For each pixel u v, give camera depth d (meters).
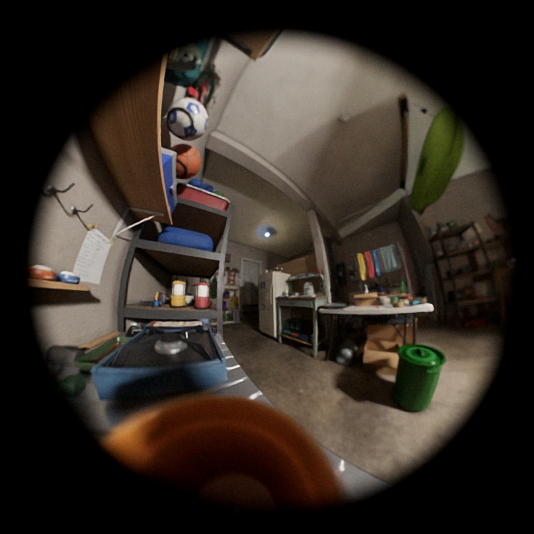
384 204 1.603
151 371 0.076
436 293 0.773
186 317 0.436
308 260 2.060
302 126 0.636
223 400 0.052
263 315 2.063
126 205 0.192
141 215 0.284
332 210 2.231
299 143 0.875
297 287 2.205
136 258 0.366
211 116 0.348
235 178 1.441
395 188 1.097
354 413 0.269
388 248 0.981
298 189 1.665
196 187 0.611
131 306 0.275
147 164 0.116
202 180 1.330
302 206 1.940
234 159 0.955
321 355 1.131
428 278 0.928
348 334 1.500
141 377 0.060
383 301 0.768
